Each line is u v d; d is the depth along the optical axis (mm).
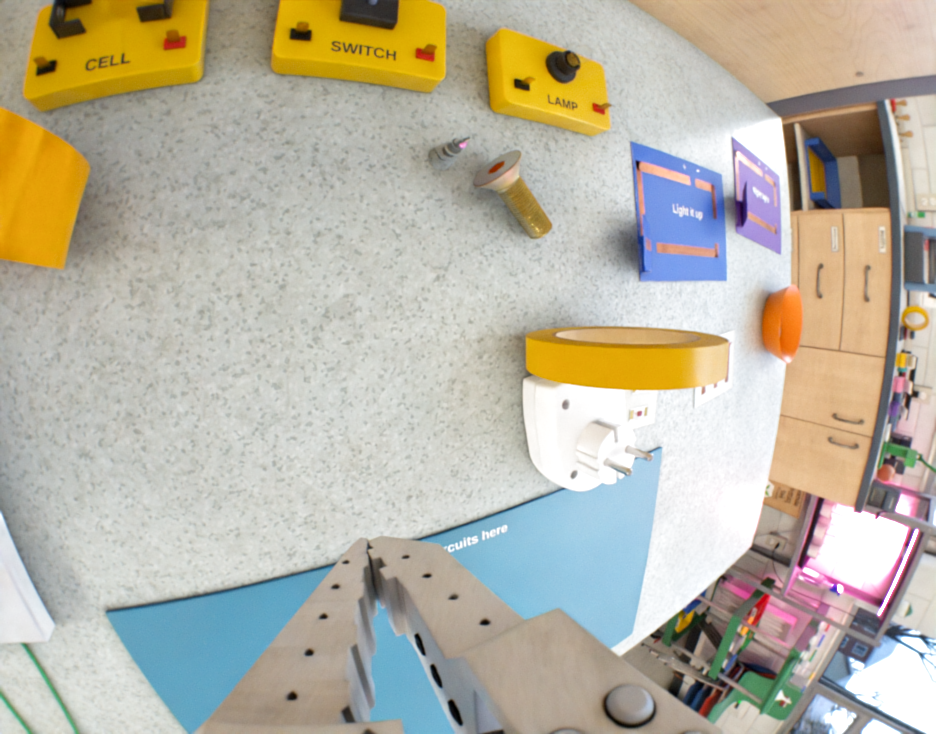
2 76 72
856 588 1367
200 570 165
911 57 172
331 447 192
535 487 263
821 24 193
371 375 196
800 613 1651
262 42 136
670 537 377
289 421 179
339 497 198
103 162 115
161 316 143
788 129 1126
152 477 149
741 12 218
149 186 129
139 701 147
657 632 1977
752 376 415
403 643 230
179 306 146
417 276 199
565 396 219
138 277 135
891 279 875
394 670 230
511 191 196
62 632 123
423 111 183
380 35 148
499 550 254
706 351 154
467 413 227
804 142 1081
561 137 227
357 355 191
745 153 347
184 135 131
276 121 150
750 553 1982
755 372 419
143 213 130
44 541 120
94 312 126
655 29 257
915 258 823
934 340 1039
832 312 1090
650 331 230
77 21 73
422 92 180
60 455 124
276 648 56
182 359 150
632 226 270
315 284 175
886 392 925
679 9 236
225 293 156
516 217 211
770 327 394
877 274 917
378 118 173
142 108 118
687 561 415
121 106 112
